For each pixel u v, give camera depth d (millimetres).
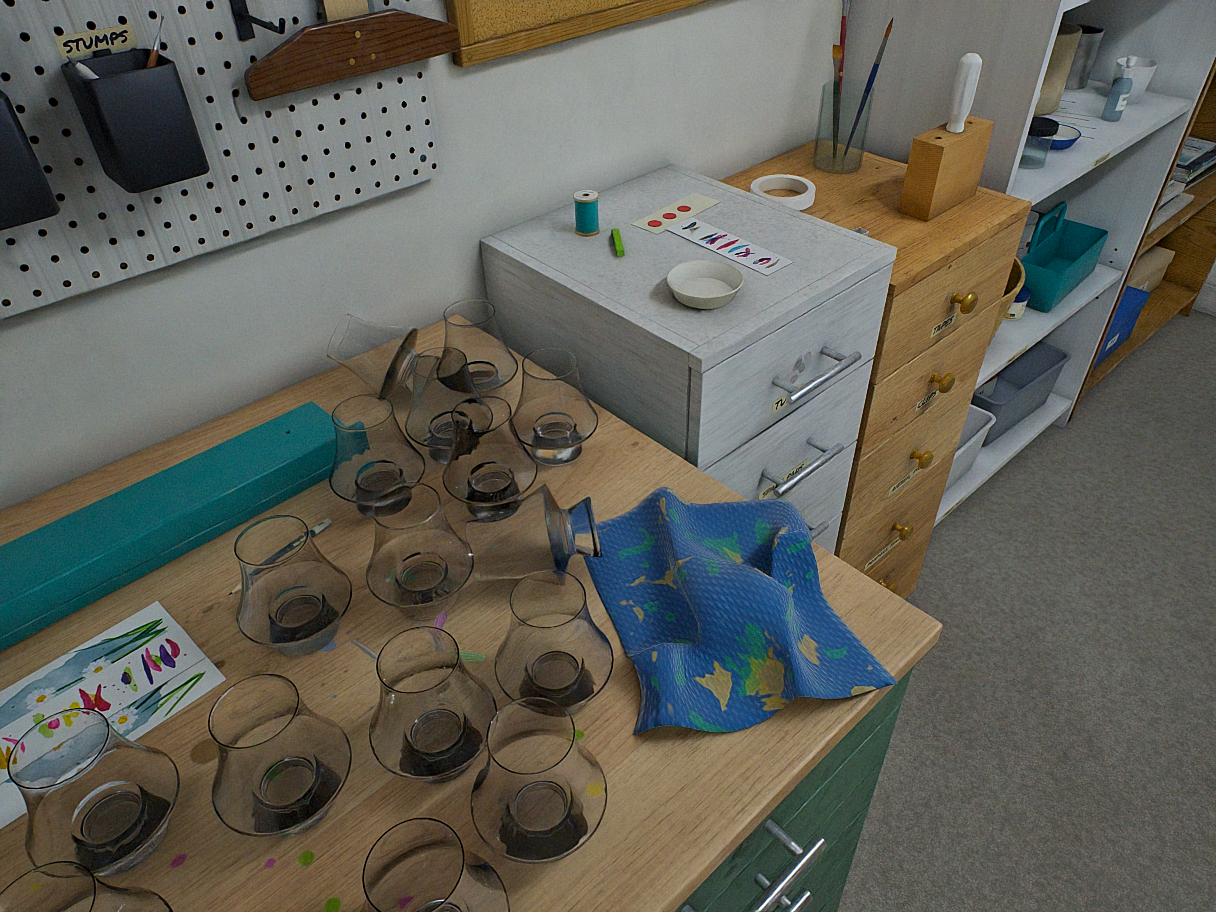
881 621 770
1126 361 2635
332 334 1076
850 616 775
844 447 1298
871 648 748
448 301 1175
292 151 914
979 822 1550
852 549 1526
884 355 1244
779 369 1056
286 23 854
